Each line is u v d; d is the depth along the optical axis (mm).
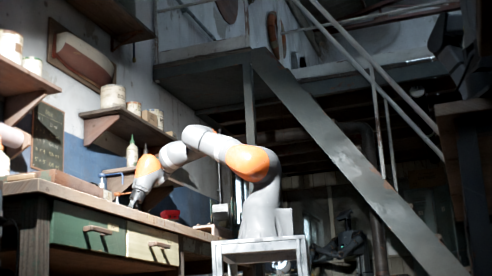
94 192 2547
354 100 5798
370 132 5403
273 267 6813
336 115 6293
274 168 2947
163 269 3100
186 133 3196
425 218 7267
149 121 4314
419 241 4148
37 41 3681
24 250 2143
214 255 2684
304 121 4596
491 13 1088
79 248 2360
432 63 5237
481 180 1443
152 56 5142
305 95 4641
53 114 3722
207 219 5776
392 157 5120
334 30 11828
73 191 2336
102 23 4333
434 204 7263
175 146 3328
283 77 4730
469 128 1479
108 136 4306
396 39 11784
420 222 4174
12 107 3302
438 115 1471
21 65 3061
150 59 5099
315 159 7669
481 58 1489
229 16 7176
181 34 5792
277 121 6478
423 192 7342
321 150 7228
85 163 3991
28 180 2161
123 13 4216
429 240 4130
